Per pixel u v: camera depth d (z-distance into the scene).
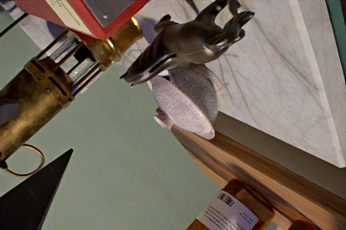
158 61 0.295
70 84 0.477
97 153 0.854
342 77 0.306
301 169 0.437
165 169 0.996
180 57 0.287
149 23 0.462
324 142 0.356
